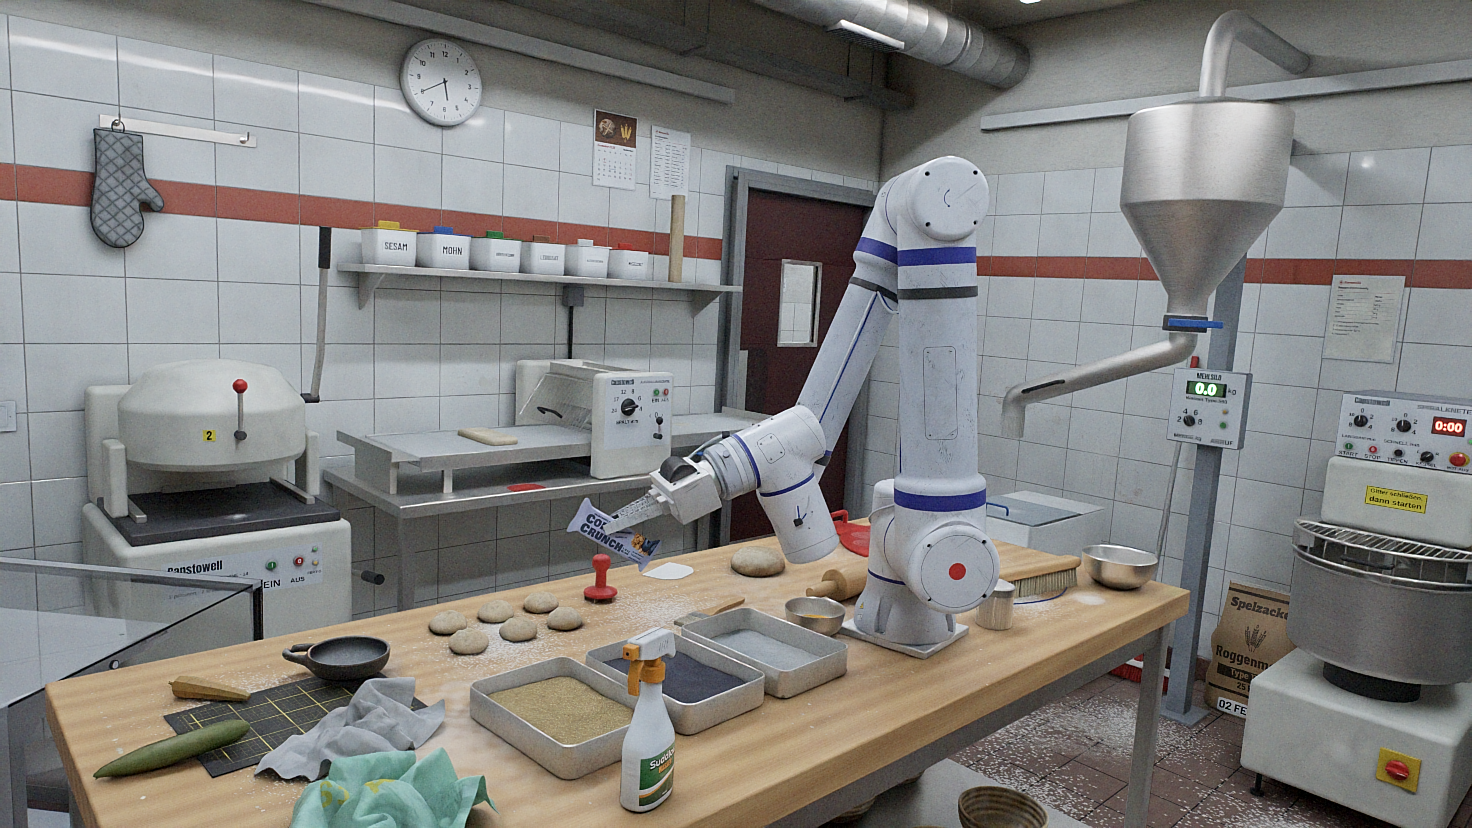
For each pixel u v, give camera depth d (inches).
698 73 162.57
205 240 113.74
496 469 132.65
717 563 87.23
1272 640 138.48
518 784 47.13
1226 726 138.35
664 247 162.38
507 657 62.92
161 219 110.28
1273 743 115.35
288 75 117.62
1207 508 136.17
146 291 110.22
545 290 147.28
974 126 182.07
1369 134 134.23
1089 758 126.22
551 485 124.10
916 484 60.87
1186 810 114.25
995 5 162.99
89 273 106.17
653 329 163.14
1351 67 135.42
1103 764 124.76
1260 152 112.01
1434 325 129.66
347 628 66.54
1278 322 144.12
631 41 152.21
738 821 46.99
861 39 146.09
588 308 153.26
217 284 115.36
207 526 96.11
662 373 134.58
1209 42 119.10
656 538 170.10
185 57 109.76
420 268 122.76
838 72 186.84
